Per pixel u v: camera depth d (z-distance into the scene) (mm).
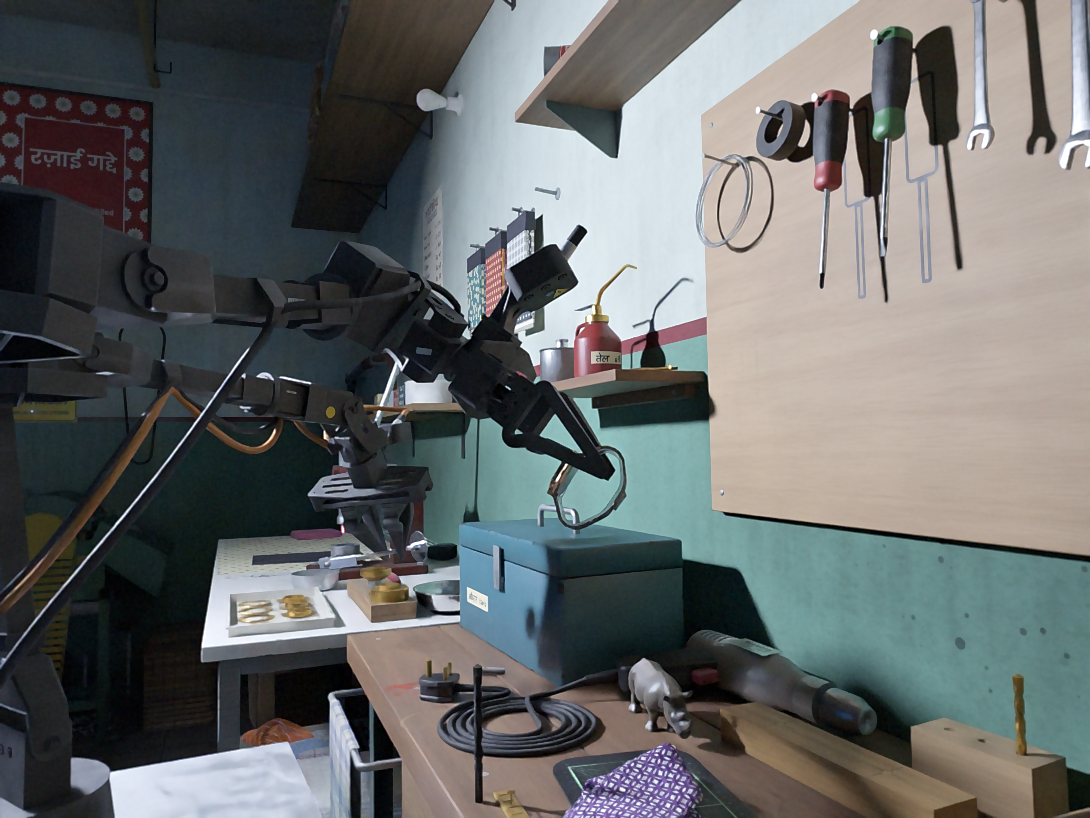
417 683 960
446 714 821
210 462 3832
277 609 1464
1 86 3594
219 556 2235
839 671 839
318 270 4082
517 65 1814
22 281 285
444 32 2121
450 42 2174
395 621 1354
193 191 3880
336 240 4126
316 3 3584
